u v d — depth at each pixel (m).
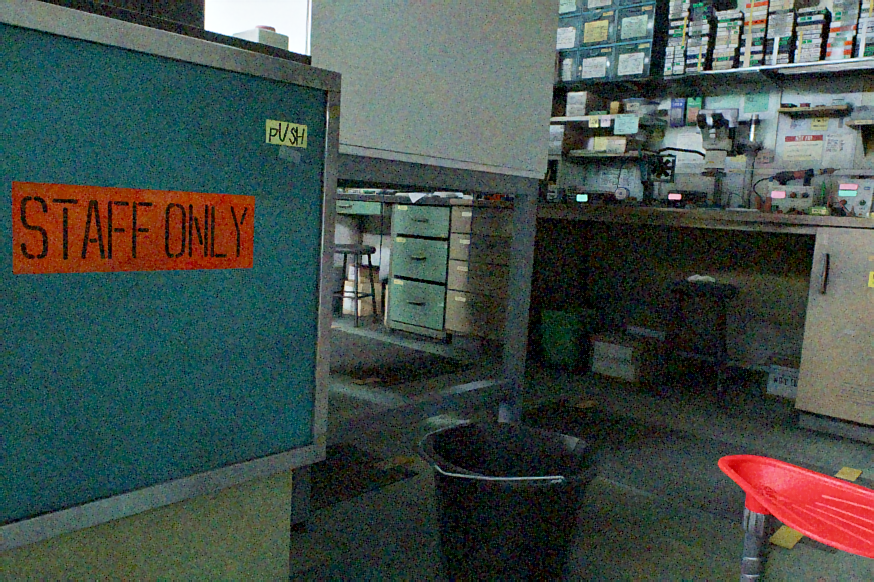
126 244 0.845
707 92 3.283
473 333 3.479
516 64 1.843
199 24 1.033
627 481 1.901
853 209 2.616
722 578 1.415
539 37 1.904
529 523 1.193
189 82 0.878
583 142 3.735
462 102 1.703
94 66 0.793
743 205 2.966
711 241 3.254
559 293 3.568
